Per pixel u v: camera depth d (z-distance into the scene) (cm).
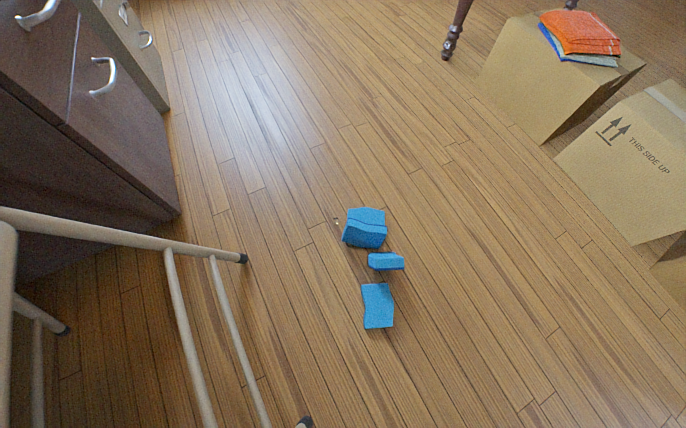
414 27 115.7
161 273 61.1
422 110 89.5
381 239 62.4
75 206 46.2
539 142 83.9
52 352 51.5
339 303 59.9
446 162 79.4
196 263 62.7
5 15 29.1
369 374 53.3
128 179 48.1
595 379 53.0
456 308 60.0
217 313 57.6
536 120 81.5
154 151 63.2
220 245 65.1
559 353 55.5
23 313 39.1
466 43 111.5
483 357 55.1
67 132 35.4
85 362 51.1
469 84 97.7
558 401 51.0
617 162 64.7
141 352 52.9
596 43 62.7
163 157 67.8
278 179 74.6
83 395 48.3
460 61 104.6
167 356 52.9
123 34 66.1
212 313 57.6
